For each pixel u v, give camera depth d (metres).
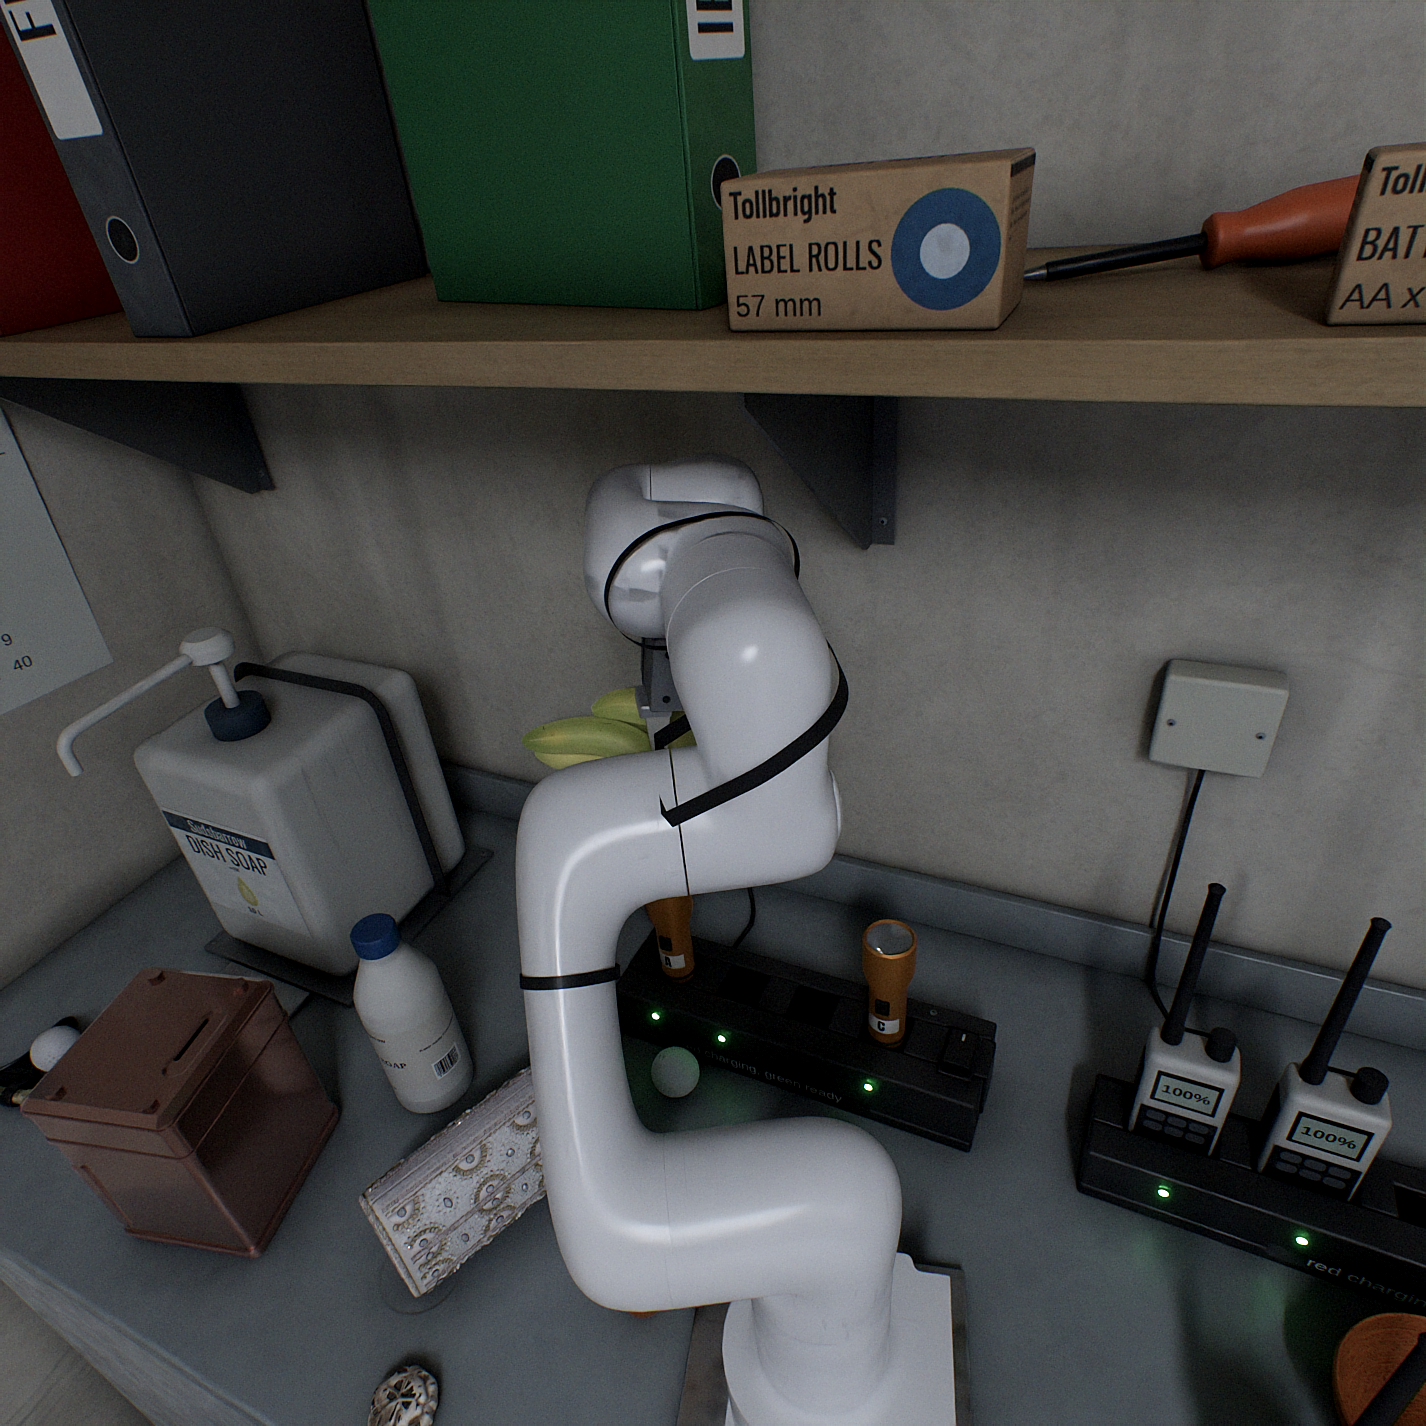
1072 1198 0.706
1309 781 0.712
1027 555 0.711
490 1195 0.682
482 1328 0.668
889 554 0.761
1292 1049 0.793
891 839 0.930
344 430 0.949
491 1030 0.892
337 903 0.910
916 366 0.409
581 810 0.463
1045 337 0.385
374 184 0.720
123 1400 1.243
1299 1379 0.598
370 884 0.948
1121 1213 0.693
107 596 1.033
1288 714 0.691
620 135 0.490
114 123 0.550
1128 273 0.488
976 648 0.774
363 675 0.948
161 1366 0.787
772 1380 0.534
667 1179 0.441
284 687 0.943
